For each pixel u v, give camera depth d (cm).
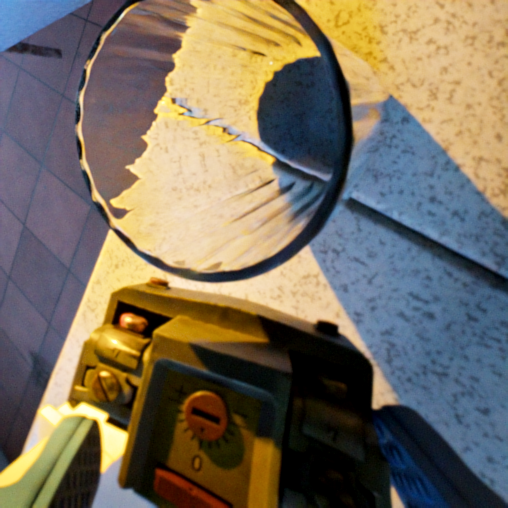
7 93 181.6
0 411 173.2
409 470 7.5
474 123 12.2
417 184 13.2
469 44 12.5
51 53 156.2
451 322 12.0
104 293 22.3
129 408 10.5
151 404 8.6
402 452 7.7
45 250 158.4
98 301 22.5
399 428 8.1
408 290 12.9
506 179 11.5
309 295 15.2
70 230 150.1
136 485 8.0
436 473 6.9
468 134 12.3
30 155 168.1
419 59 13.5
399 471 8.0
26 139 170.5
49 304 155.0
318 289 15.0
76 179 150.0
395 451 7.8
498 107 11.8
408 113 13.6
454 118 12.6
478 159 12.0
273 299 16.2
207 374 8.4
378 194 14.0
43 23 117.9
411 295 12.9
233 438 7.9
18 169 172.8
